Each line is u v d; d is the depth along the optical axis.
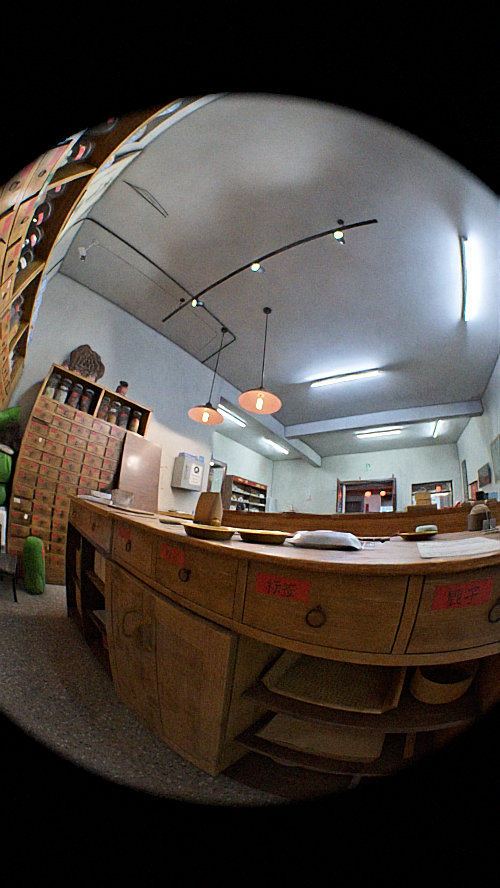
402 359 2.724
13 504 1.072
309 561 0.249
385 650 0.162
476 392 2.733
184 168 0.690
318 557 0.265
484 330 1.509
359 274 1.662
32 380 1.506
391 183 0.528
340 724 0.135
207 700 0.234
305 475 8.069
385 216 0.904
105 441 1.875
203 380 3.580
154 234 1.382
